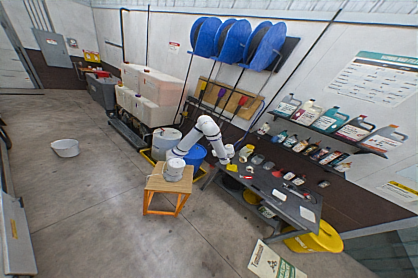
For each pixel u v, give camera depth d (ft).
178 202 6.213
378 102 3.882
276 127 5.897
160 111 7.794
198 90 7.786
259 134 5.960
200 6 6.069
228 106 6.924
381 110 3.901
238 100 6.463
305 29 4.275
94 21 12.851
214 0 5.618
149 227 5.407
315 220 4.565
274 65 5.004
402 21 3.183
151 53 9.339
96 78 11.582
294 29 4.432
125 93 8.598
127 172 7.426
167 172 4.307
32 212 4.942
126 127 10.312
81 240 4.601
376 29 3.477
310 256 5.898
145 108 7.655
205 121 3.641
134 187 6.774
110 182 6.681
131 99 8.542
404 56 3.365
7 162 5.048
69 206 5.381
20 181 5.750
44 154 7.171
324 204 5.786
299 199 5.248
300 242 5.448
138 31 9.366
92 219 5.189
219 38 4.536
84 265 4.129
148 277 4.227
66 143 7.567
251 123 6.561
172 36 7.674
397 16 3.199
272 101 5.624
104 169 7.245
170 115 8.565
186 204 6.624
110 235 4.900
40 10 10.578
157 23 8.026
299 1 4.133
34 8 10.457
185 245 5.173
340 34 3.872
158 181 4.362
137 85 8.217
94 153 8.038
